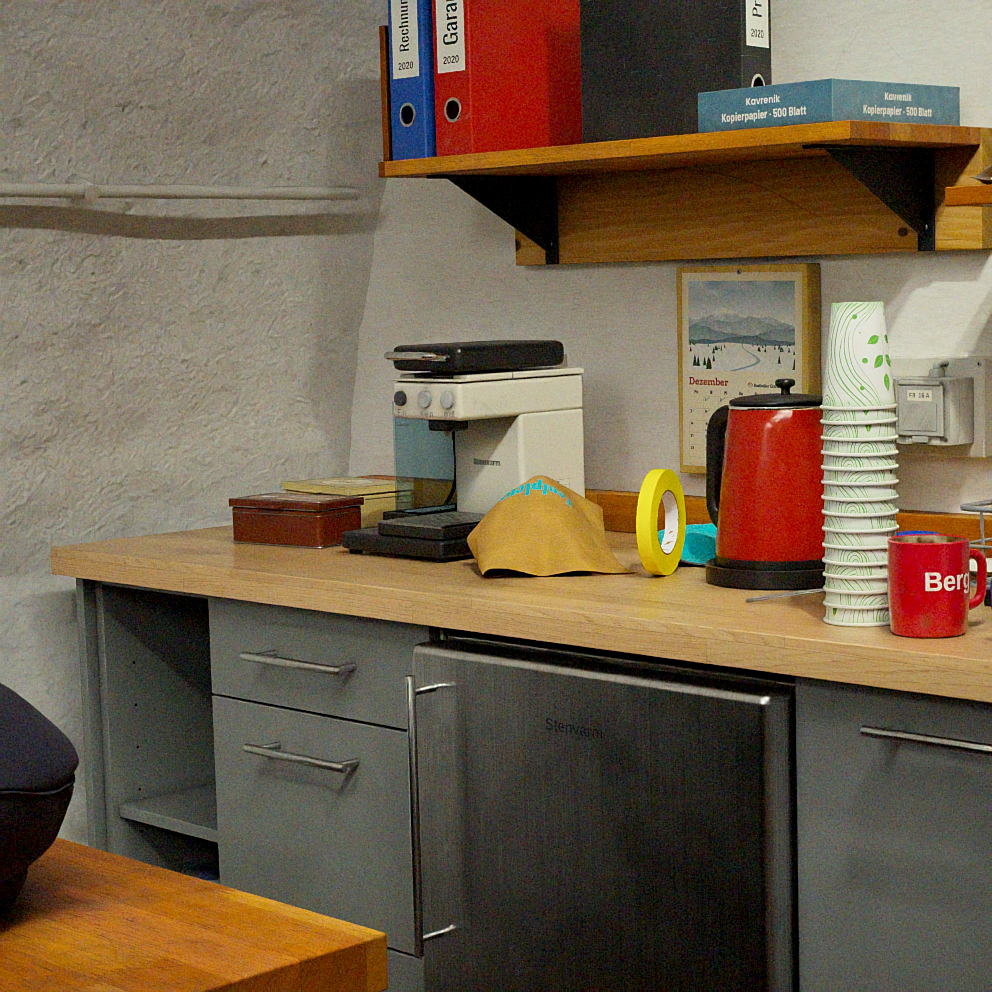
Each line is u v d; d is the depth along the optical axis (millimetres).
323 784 2825
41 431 3201
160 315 3305
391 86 3055
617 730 2385
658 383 3135
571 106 3103
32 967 1056
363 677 2748
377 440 3585
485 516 2785
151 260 3259
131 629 3225
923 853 2157
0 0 2900
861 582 2246
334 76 3352
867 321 2228
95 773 3217
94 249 3174
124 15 3040
